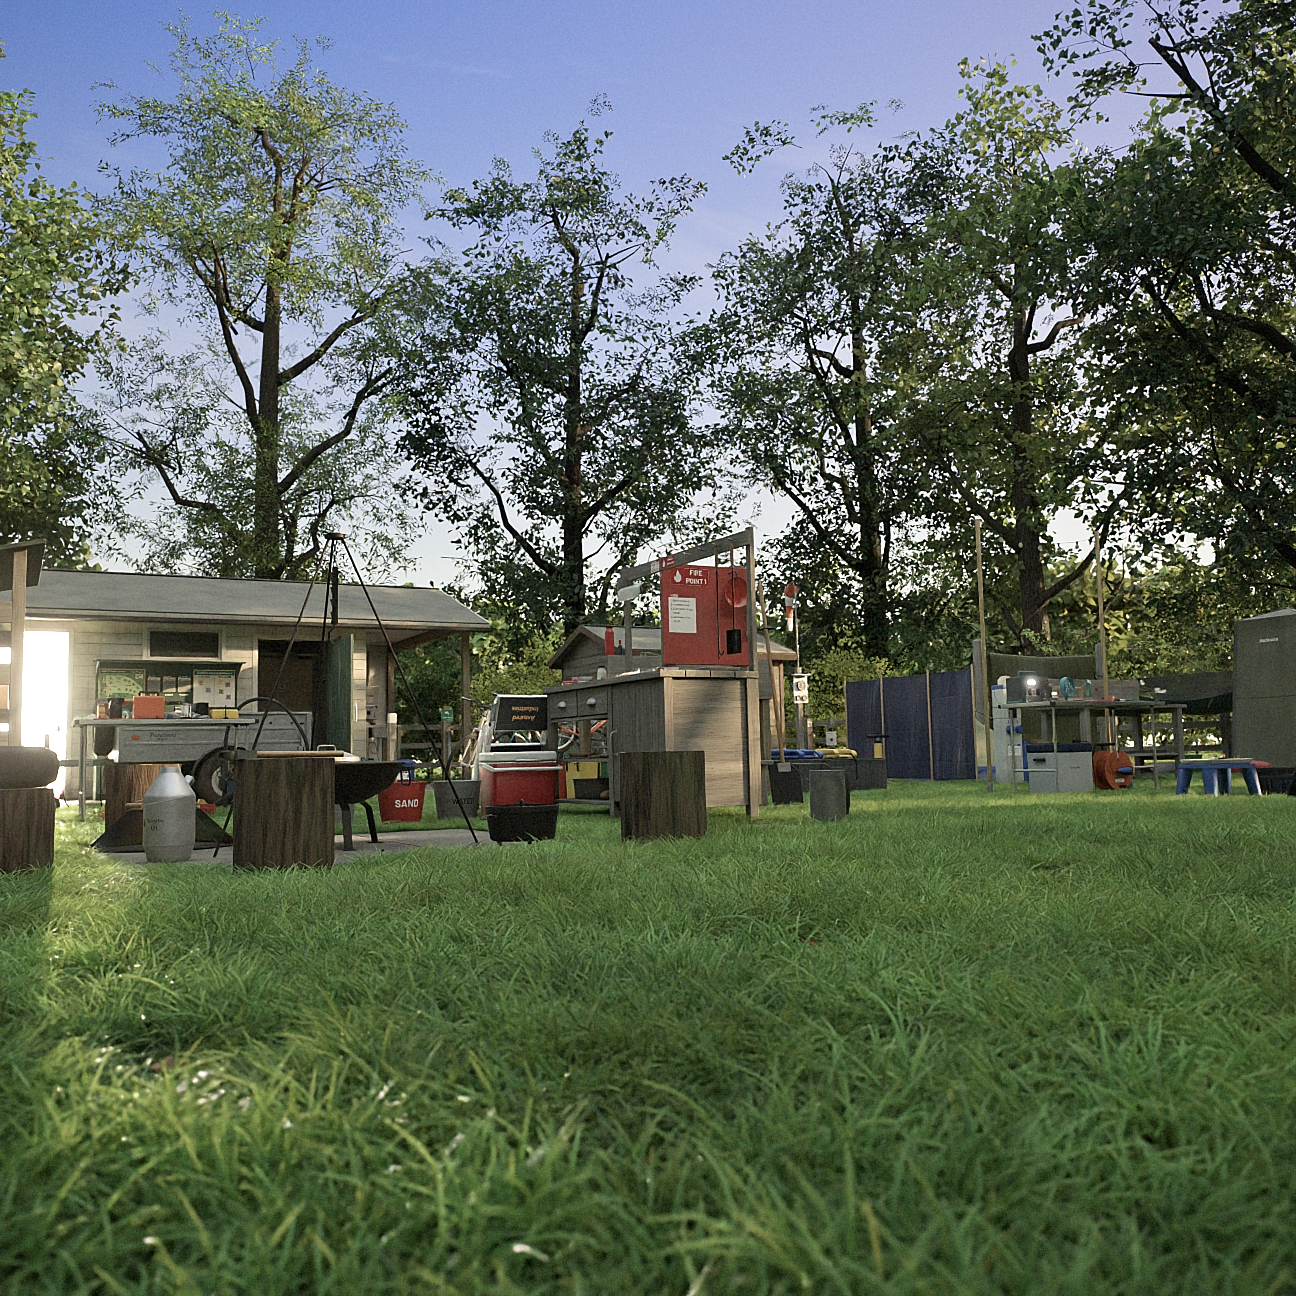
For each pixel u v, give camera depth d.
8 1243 0.857
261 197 24.411
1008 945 1.839
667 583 7.665
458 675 21.891
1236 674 13.936
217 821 7.383
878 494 25.724
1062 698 11.714
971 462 22.479
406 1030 1.314
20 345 19.231
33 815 3.869
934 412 23.335
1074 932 1.961
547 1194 0.859
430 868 3.480
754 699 6.315
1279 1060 1.164
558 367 24.832
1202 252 17.554
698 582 7.776
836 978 1.656
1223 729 16.446
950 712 12.285
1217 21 17.472
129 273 22.687
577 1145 0.960
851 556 27.164
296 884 2.991
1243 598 18.384
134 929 2.223
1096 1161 0.937
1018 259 18.815
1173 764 14.400
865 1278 0.741
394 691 21.764
